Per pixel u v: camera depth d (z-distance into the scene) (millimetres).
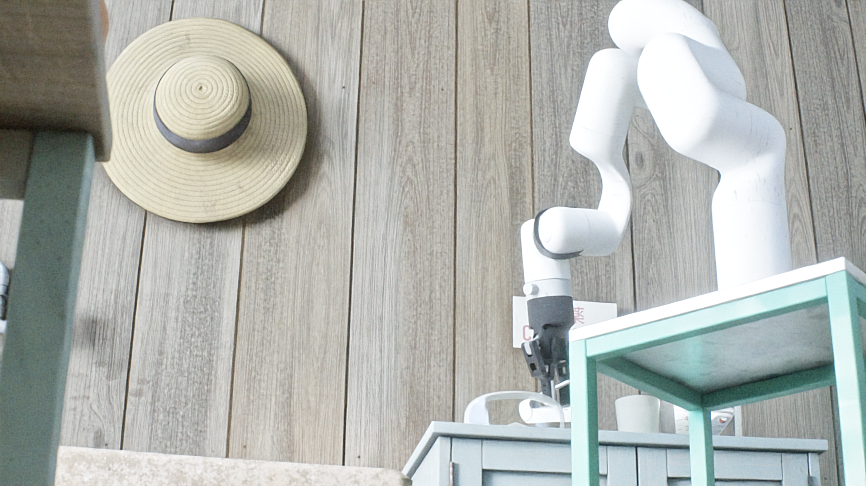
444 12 2643
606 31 2687
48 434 778
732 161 1621
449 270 2407
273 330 2309
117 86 2418
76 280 846
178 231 2351
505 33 2644
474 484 1841
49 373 794
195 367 2254
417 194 2465
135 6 2532
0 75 797
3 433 773
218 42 2486
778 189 1594
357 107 2529
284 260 2366
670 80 1631
